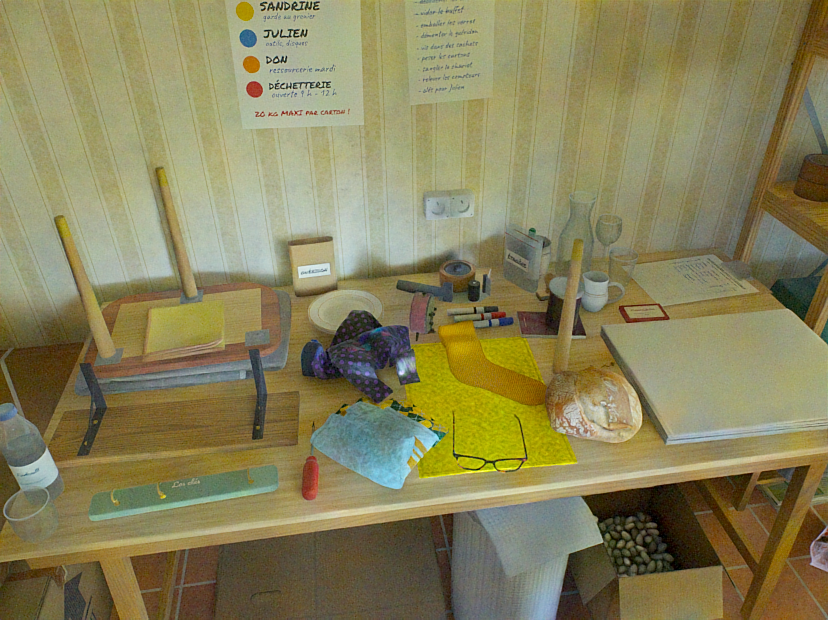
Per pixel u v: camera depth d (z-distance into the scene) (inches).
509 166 68.18
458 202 68.54
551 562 59.41
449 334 62.77
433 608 67.00
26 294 68.12
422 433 49.16
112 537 44.59
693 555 68.38
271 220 67.57
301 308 67.50
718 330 61.35
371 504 46.60
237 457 50.50
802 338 60.15
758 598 67.21
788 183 71.97
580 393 50.93
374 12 57.75
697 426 50.95
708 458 49.76
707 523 80.61
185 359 56.93
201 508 46.51
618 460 49.72
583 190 71.13
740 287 69.30
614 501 77.24
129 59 56.91
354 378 55.85
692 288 69.27
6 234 64.15
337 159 64.92
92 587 67.14
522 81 63.27
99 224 65.01
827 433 51.76
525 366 58.90
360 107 62.27
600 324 64.43
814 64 66.86
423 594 68.30
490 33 60.22
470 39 60.25
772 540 62.73
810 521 80.65
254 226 67.66
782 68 66.58
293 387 57.23
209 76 58.70
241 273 70.56
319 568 71.00
